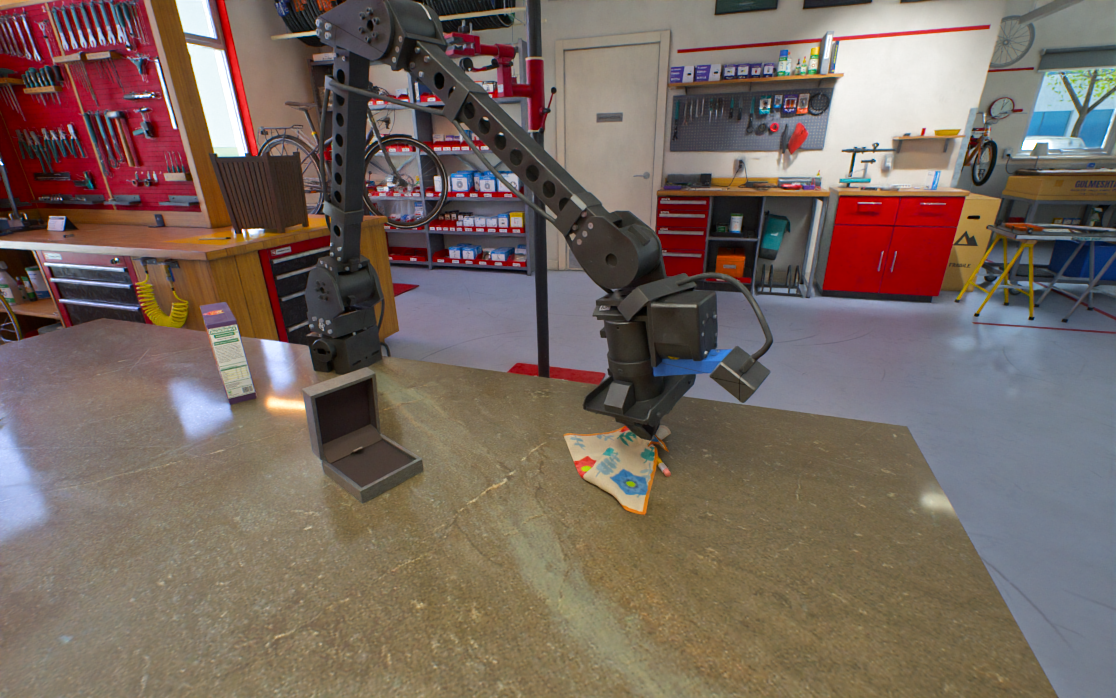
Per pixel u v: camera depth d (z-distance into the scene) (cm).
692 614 40.8
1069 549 165.1
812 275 435.0
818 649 37.8
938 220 394.7
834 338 349.3
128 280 246.7
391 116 566.1
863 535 48.7
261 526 51.6
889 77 413.8
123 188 305.0
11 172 322.9
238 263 236.6
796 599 42.0
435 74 57.9
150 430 70.3
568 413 72.4
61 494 57.2
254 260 244.5
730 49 441.7
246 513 53.5
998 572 156.9
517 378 83.9
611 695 34.9
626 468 58.2
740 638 38.7
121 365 92.8
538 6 214.1
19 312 287.8
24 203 321.8
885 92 418.1
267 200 259.0
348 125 68.8
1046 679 35.3
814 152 449.3
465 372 86.7
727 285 466.2
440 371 87.3
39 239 264.2
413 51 58.5
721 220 491.6
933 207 392.7
